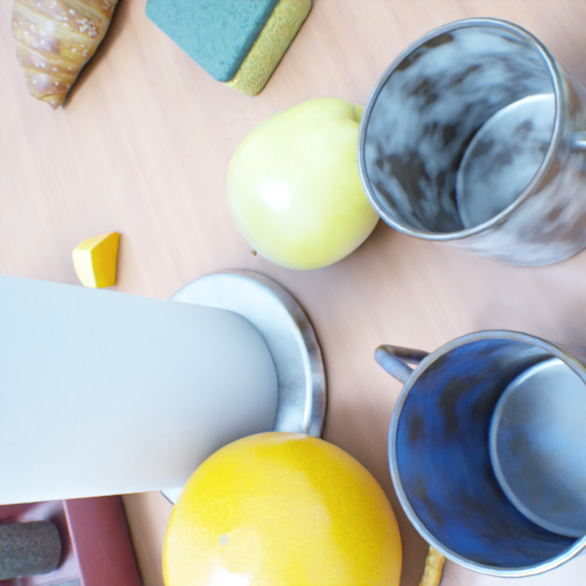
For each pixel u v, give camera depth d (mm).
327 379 420
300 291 437
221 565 326
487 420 354
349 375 411
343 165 353
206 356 388
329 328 422
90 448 337
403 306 395
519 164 359
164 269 509
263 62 455
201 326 400
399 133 337
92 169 567
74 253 534
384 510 346
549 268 350
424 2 404
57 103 587
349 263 418
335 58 437
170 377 366
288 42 456
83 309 347
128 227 536
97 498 496
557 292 347
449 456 328
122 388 343
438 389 312
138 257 526
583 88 303
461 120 361
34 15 547
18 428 307
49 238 592
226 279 457
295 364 419
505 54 317
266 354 425
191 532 341
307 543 320
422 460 311
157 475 381
